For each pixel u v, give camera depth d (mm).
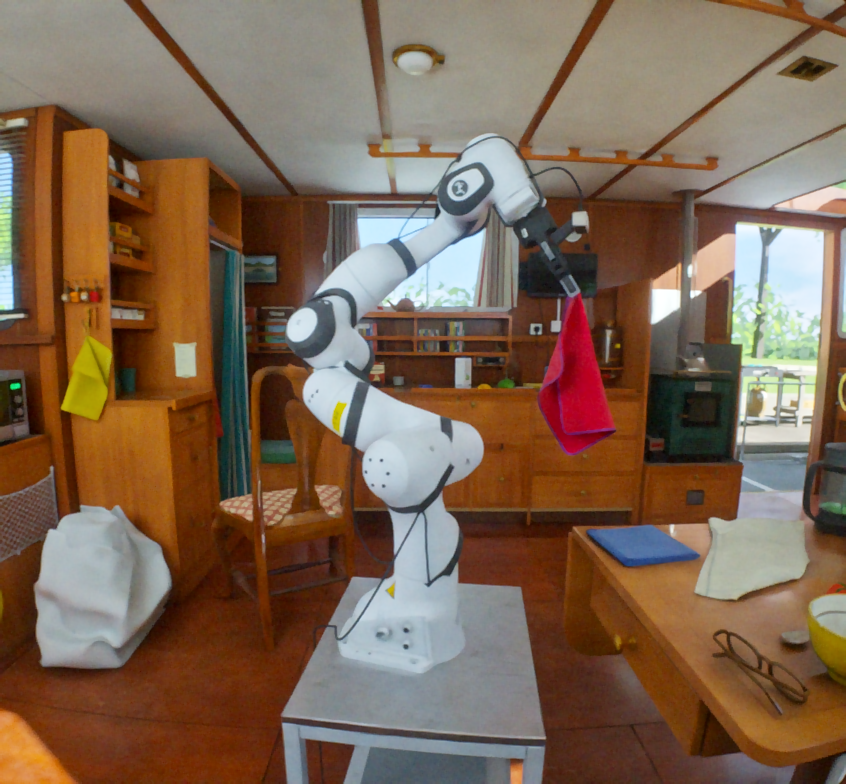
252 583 2247
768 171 2449
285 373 1644
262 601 1764
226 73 1628
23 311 1796
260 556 1769
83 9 1178
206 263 2269
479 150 935
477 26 1380
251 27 1365
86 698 1425
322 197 3184
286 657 1712
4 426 1671
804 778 764
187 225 2246
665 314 3282
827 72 1399
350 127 2134
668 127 2025
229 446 2675
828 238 3275
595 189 2993
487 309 3281
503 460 2949
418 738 671
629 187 2919
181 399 1991
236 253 2600
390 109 1957
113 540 1693
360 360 1012
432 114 2003
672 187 2867
